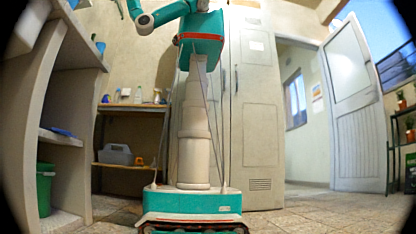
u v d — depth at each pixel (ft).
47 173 1.893
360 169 5.366
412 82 3.342
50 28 1.517
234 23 5.742
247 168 4.840
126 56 7.101
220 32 3.142
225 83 5.111
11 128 1.240
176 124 4.909
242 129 5.036
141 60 7.115
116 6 6.114
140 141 6.493
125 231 2.641
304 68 10.853
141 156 6.392
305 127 10.782
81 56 2.539
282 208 4.833
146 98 6.822
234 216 2.651
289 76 12.981
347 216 3.013
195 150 3.102
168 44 7.357
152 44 7.302
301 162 10.937
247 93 5.255
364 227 2.131
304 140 10.812
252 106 5.191
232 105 5.144
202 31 3.088
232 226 2.526
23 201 1.111
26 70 1.386
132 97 6.782
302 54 10.976
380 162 4.375
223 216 2.657
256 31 5.755
